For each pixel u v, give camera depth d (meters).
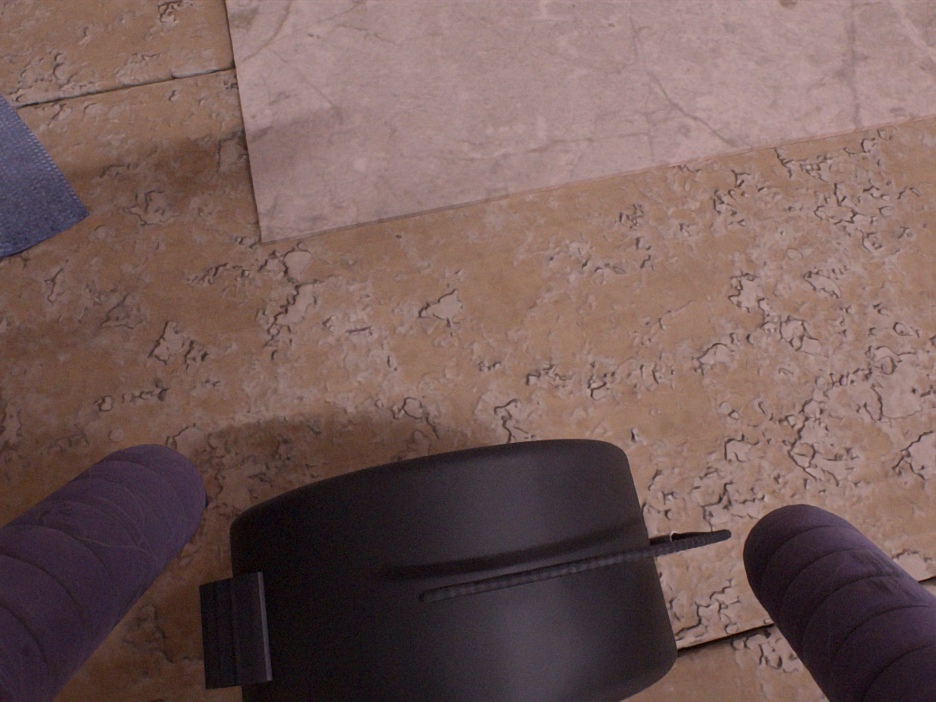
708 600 0.140
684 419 0.153
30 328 0.157
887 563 0.077
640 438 0.151
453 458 0.083
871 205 0.173
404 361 0.156
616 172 0.172
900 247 0.169
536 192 0.172
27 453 0.147
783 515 0.091
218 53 0.185
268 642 0.087
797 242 0.169
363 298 0.161
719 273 0.165
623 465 0.099
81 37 0.186
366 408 0.152
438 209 0.168
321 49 0.183
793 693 0.134
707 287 0.164
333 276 0.163
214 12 0.190
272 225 0.165
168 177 0.171
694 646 0.142
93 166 0.172
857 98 0.182
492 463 0.083
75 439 0.148
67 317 0.158
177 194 0.170
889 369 0.158
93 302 0.159
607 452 0.095
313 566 0.083
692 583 0.141
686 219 0.170
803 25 0.190
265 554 0.090
